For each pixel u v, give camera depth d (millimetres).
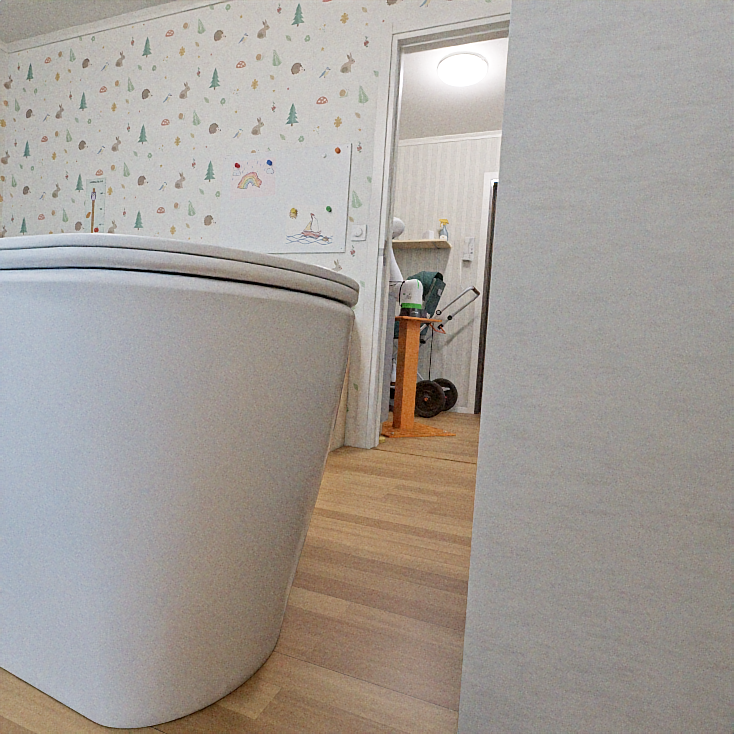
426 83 3461
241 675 679
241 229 2668
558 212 484
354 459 2160
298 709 649
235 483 575
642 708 461
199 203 2785
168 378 517
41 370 538
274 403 587
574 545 481
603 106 469
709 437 440
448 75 3231
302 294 598
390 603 939
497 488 508
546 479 490
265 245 2614
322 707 655
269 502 620
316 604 917
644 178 457
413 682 717
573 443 481
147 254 496
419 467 2088
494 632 510
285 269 571
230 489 573
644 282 458
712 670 440
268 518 626
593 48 472
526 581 498
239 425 561
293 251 2552
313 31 2514
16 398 565
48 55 3223
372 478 1856
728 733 436
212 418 542
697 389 443
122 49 2987
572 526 482
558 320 485
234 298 532
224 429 552
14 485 592
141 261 497
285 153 2565
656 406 455
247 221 2654
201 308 518
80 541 551
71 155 3153
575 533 481
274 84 2600
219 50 2727
